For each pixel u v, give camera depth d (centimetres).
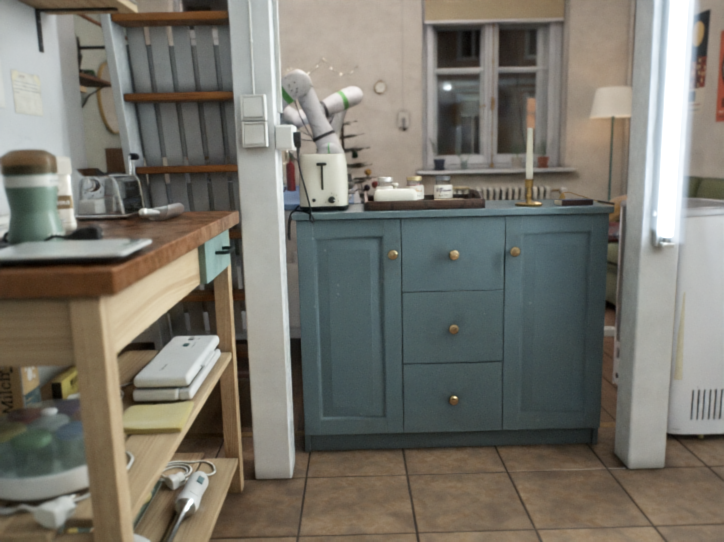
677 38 182.4
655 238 195.8
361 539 176.4
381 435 229.6
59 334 96.5
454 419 225.5
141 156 241.4
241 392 289.7
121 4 170.6
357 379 222.6
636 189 199.9
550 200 242.0
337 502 195.5
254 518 187.9
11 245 117.7
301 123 408.8
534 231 214.3
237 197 250.4
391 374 222.3
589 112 578.9
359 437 229.7
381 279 217.2
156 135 240.5
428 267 215.9
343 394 223.5
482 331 220.0
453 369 222.3
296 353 344.6
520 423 226.2
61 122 187.7
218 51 230.4
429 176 587.0
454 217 213.0
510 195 574.1
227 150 244.4
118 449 100.3
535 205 216.0
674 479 204.4
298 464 220.2
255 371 203.5
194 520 165.8
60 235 118.8
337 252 214.7
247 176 192.8
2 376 134.5
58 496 110.9
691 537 173.8
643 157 194.5
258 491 203.0
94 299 94.4
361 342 220.3
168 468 193.1
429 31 580.8
